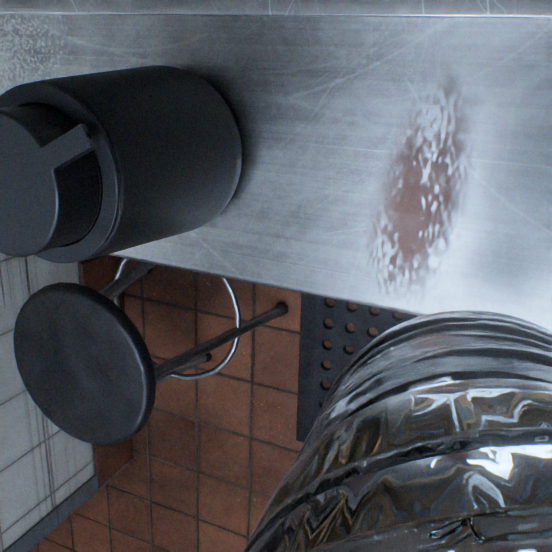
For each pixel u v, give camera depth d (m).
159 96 0.308
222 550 1.741
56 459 1.492
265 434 1.553
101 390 1.068
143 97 0.299
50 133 0.257
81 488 1.593
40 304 1.072
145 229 0.306
